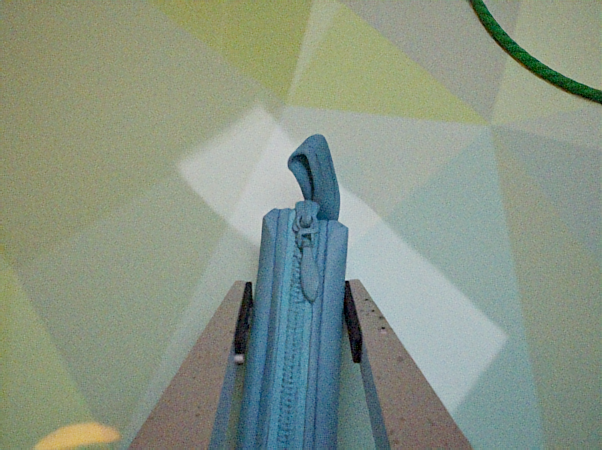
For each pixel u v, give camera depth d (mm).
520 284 162
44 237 163
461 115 186
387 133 182
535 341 156
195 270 161
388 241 166
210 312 156
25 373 147
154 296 157
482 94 190
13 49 191
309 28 199
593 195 175
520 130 184
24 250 161
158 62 190
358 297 136
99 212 167
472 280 162
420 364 152
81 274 159
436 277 162
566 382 151
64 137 177
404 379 101
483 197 174
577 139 184
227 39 196
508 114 187
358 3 205
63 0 200
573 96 191
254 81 189
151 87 186
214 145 178
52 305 155
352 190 173
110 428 142
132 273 160
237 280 160
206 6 202
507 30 202
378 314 127
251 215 168
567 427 146
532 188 175
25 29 194
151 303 156
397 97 188
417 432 86
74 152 175
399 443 84
